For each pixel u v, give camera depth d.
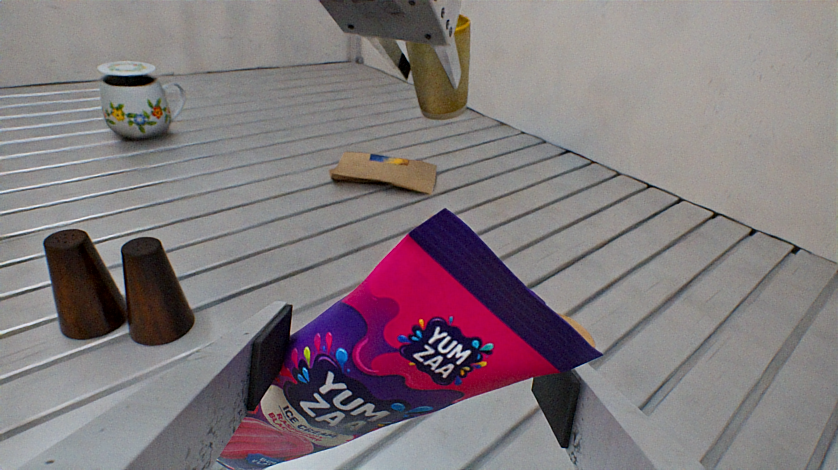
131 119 0.771
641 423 0.102
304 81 1.200
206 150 0.804
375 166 0.786
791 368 0.505
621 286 0.597
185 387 0.090
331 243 0.610
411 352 0.120
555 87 0.964
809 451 0.420
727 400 0.458
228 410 0.107
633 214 0.767
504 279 0.110
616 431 0.101
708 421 0.435
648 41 0.805
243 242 0.593
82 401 0.392
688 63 0.771
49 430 0.364
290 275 0.556
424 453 0.378
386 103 1.121
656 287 0.603
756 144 0.736
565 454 0.391
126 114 0.766
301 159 0.813
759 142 0.733
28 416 0.372
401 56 0.557
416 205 0.719
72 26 0.972
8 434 0.365
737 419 0.455
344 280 0.550
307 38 1.312
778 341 0.539
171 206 0.645
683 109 0.797
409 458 0.373
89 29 0.990
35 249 0.541
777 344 0.535
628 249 0.674
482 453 0.386
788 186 0.718
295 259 0.574
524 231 0.686
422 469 0.367
